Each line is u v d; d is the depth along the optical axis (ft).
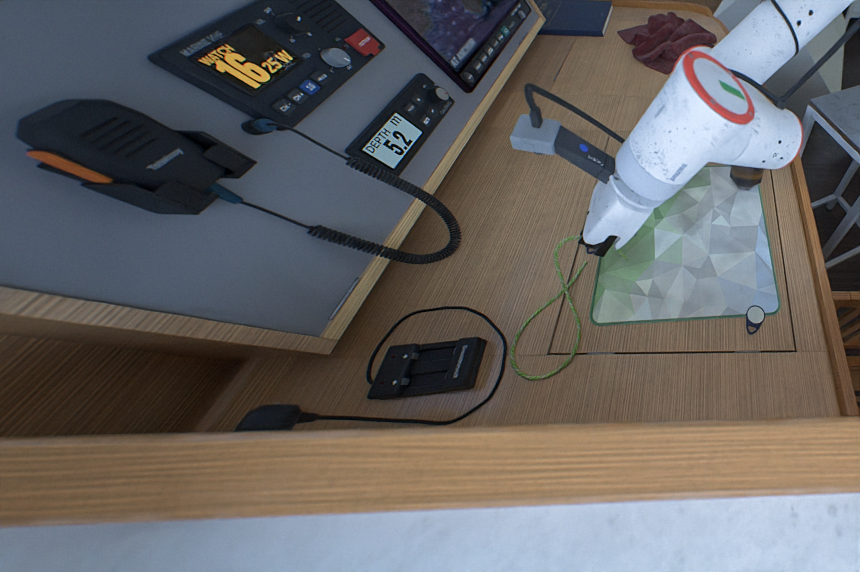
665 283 1.724
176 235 1.010
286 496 0.635
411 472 0.667
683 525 0.709
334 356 1.435
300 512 0.626
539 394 1.399
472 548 0.669
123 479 0.634
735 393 1.448
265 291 1.169
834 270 4.660
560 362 1.477
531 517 0.702
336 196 1.393
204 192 1.023
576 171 2.147
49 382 1.001
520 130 0.940
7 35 0.818
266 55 1.203
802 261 1.859
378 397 1.292
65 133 0.797
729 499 0.739
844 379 1.454
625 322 1.593
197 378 1.294
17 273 0.794
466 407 1.356
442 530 0.682
